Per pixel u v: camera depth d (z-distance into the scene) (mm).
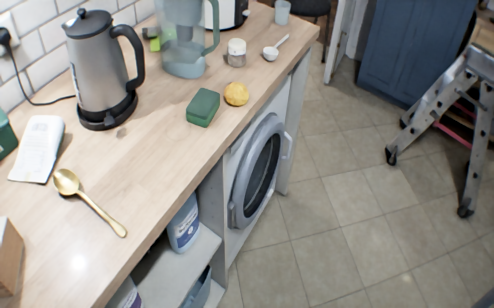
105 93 679
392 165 2046
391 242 1669
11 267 447
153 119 762
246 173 1115
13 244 467
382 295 1465
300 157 2025
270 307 1391
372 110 2442
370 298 1452
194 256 1008
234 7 1039
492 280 1537
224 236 1046
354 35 2825
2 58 660
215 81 888
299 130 2192
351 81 2682
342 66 2831
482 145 1575
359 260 1584
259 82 905
